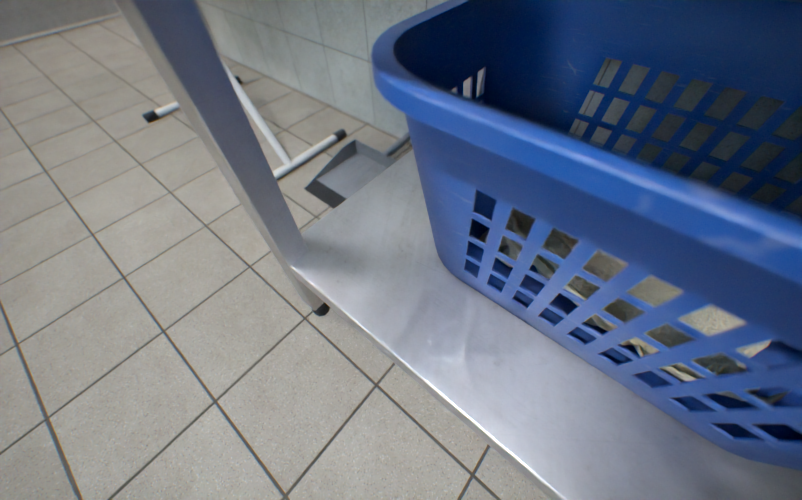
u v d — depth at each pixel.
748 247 0.131
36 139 1.013
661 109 0.393
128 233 0.753
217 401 0.519
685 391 0.266
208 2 1.212
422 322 0.387
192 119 0.271
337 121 1.045
